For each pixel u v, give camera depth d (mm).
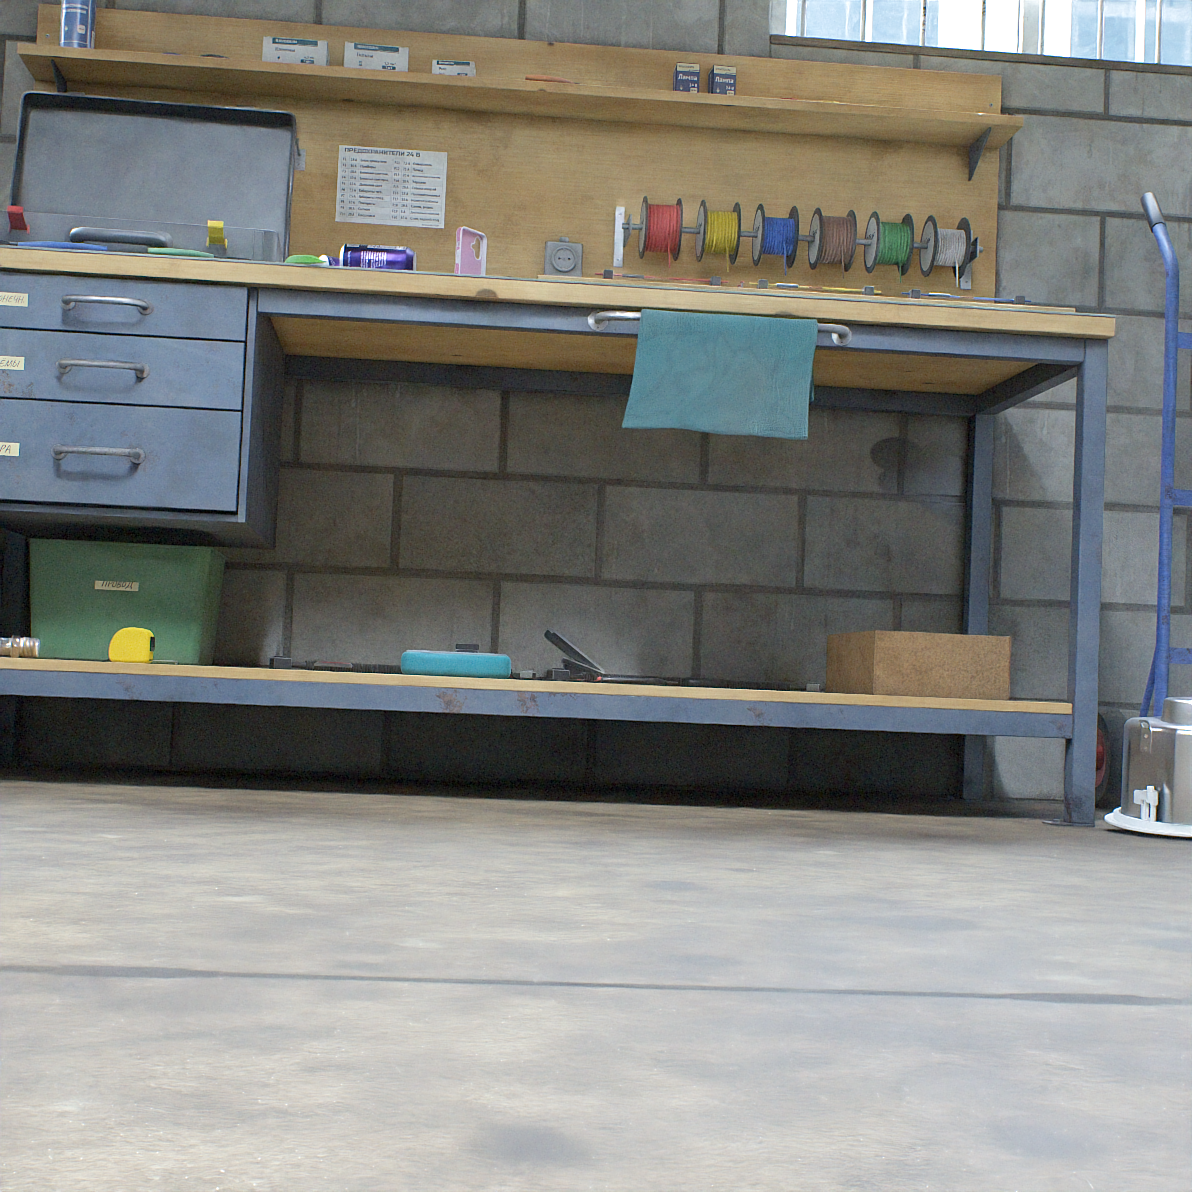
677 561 3624
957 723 2990
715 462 3639
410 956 1269
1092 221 3734
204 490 2881
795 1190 709
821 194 3657
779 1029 1049
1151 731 2838
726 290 3010
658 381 2898
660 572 3620
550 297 2932
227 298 2898
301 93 3534
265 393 3141
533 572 3596
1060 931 1571
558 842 2256
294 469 3561
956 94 3692
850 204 3661
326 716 3546
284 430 3562
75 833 2098
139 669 2875
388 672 3344
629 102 3503
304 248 3556
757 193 3644
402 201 3577
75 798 2656
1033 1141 804
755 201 3643
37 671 2858
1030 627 3684
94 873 1698
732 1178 723
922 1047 1013
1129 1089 926
